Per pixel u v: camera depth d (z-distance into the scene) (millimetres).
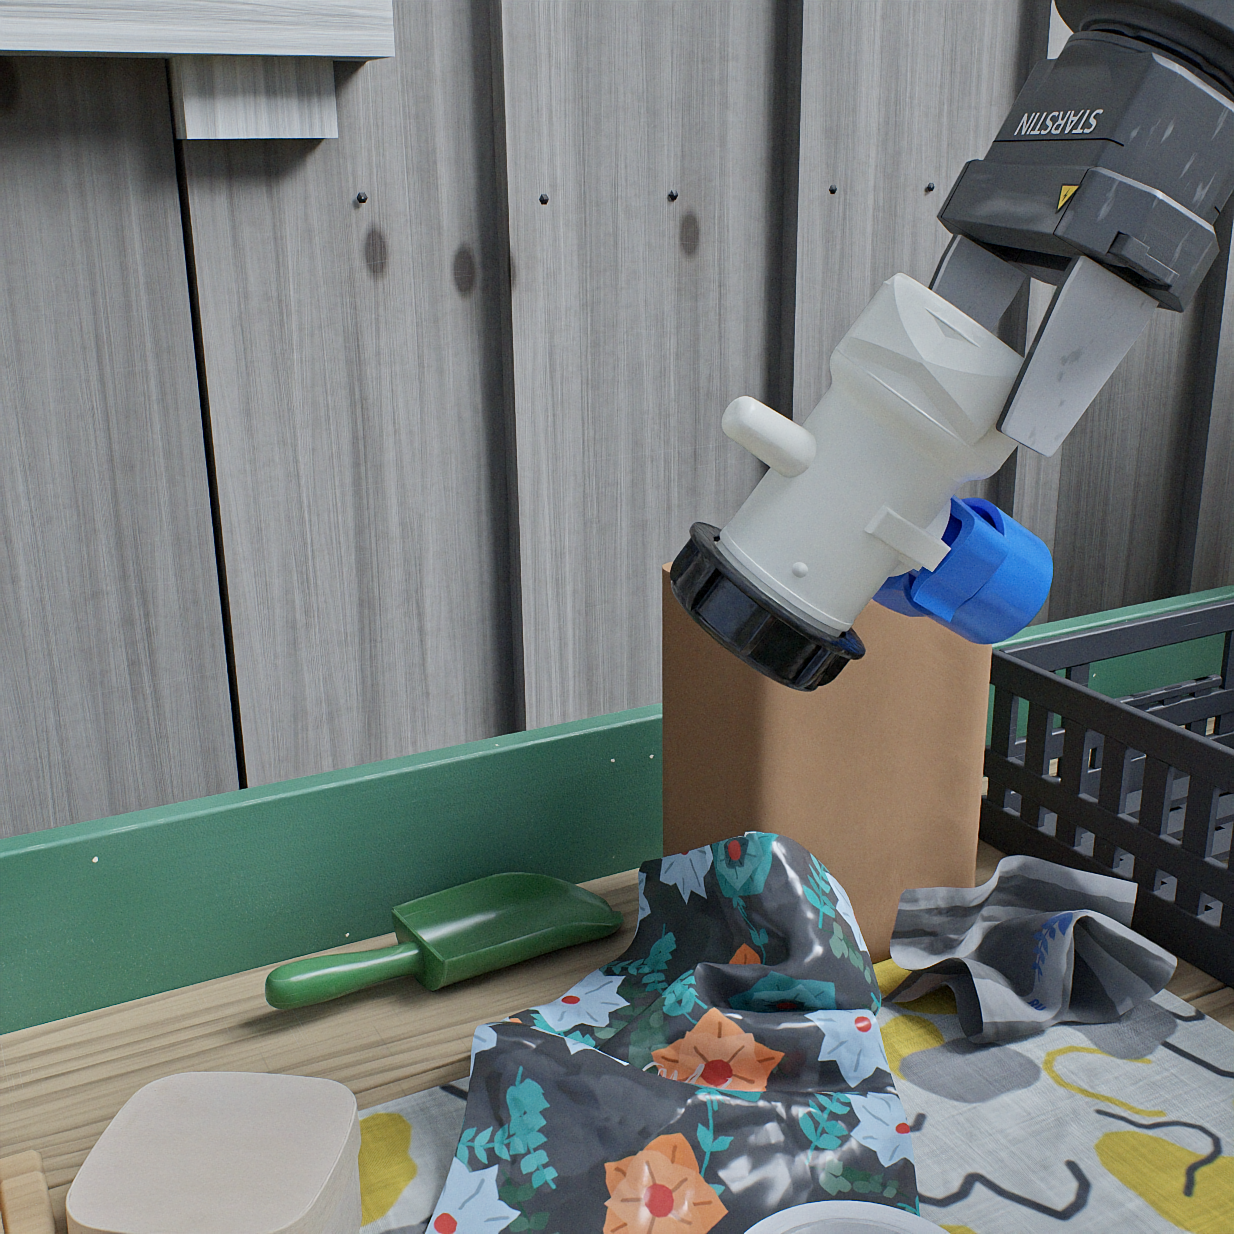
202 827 765
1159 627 961
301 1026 747
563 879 885
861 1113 657
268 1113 591
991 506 546
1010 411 470
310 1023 750
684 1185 607
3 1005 741
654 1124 615
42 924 739
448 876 845
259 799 778
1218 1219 604
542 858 873
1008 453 502
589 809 880
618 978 778
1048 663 921
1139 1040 725
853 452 494
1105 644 941
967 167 528
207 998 773
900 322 481
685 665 759
